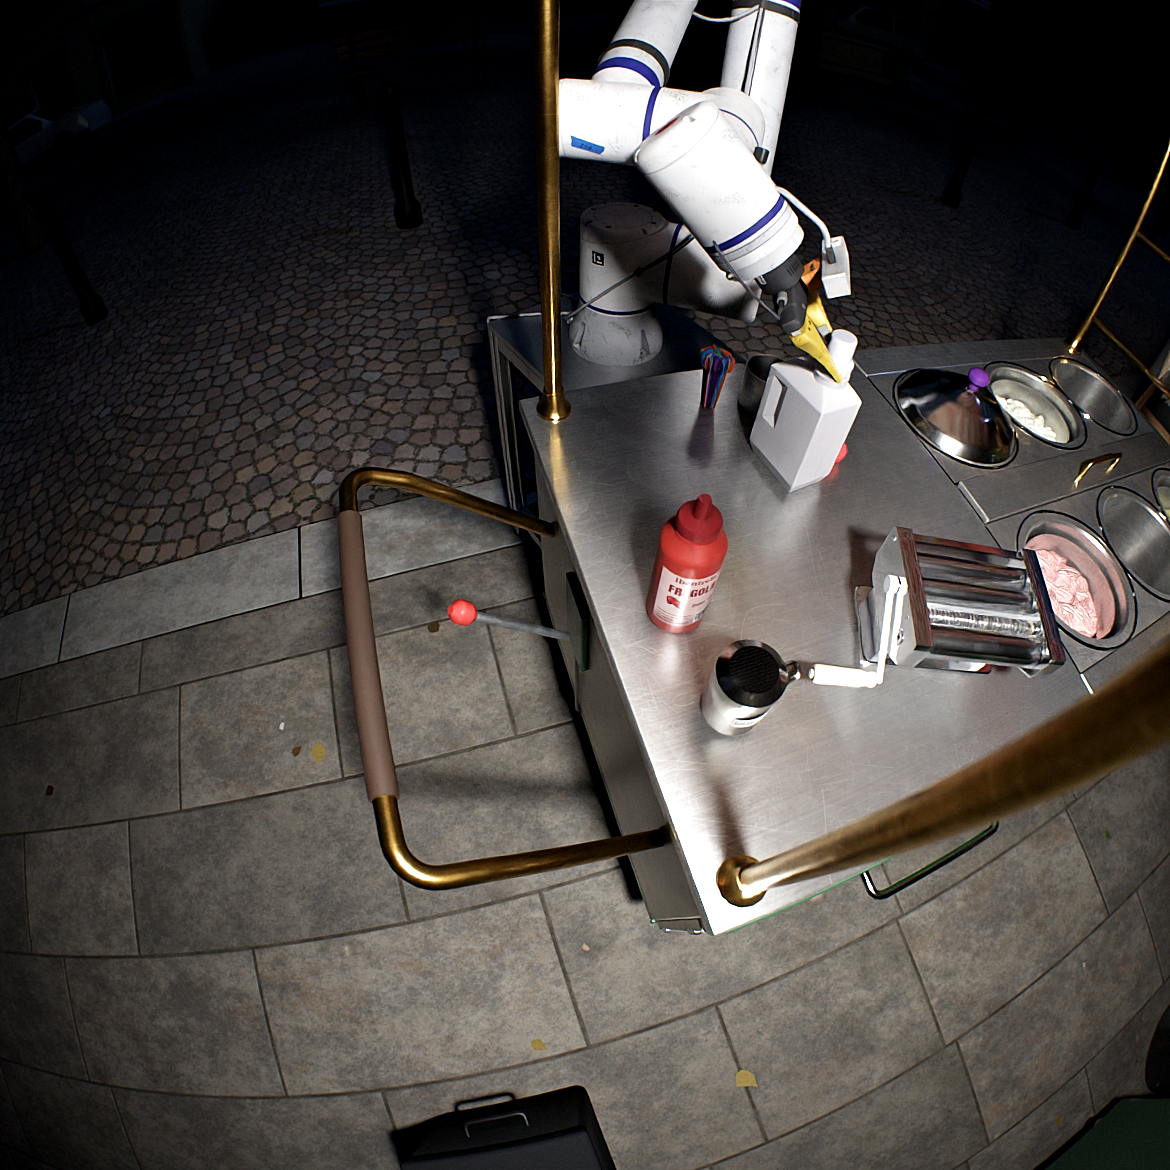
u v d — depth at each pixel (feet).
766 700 1.717
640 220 3.174
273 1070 3.233
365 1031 3.532
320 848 4.334
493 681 5.251
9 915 3.431
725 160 1.493
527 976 3.876
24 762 4.380
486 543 6.093
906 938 3.972
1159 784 4.502
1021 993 3.553
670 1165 3.001
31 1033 2.765
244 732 4.848
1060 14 38.250
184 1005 3.411
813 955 3.948
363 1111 3.143
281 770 4.681
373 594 5.718
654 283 3.275
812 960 3.931
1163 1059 2.630
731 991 3.815
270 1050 3.330
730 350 2.604
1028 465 2.743
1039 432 3.256
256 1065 3.231
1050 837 4.344
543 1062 3.497
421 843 4.424
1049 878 4.122
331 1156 2.861
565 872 4.345
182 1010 3.381
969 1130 2.864
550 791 4.714
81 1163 1.994
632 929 4.101
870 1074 3.336
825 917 4.119
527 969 3.907
